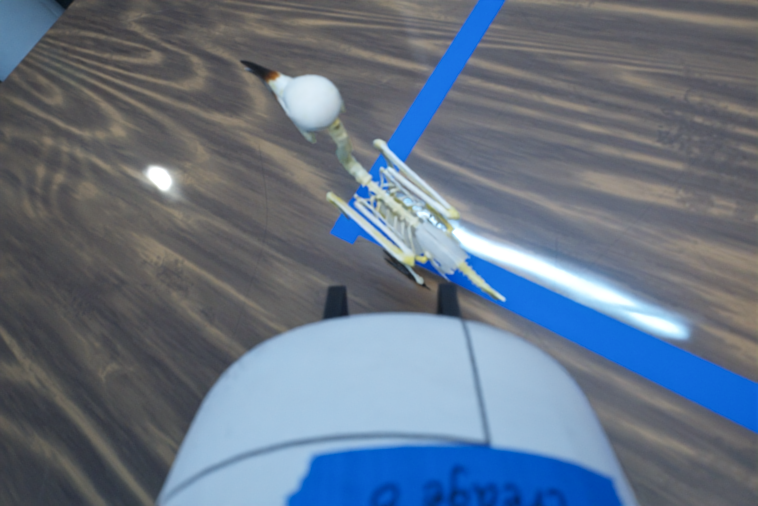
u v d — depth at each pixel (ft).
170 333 0.754
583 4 0.752
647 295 0.545
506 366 0.227
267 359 0.242
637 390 0.509
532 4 0.787
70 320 0.841
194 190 0.874
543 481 0.175
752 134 0.581
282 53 0.955
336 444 0.183
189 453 0.218
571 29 0.739
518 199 0.649
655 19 0.695
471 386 0.209
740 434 0.465
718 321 0.511
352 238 0.712
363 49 0.880
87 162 1.024
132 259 0.852
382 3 0.916
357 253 0.699
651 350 0.520
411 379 0.209
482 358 0.227
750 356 0.489
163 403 0.703
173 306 0.775
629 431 0.497
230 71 0.988
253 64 0.478
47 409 0.773
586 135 0.655
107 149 1.019
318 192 0.773
